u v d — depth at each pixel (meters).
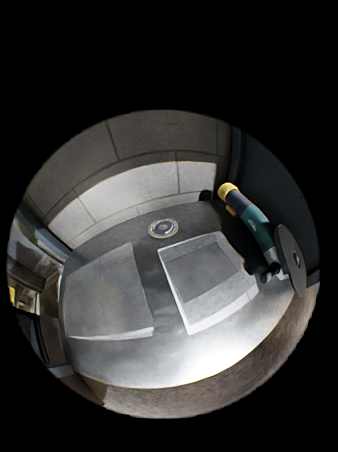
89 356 0.135
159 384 0.098
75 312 0.210
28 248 0.224
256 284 0.182
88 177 0.176
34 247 0.275
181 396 0.119
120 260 0.281
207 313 0.178
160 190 0.343
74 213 0.264
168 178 0.298
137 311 0.202
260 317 0.136
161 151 0.181
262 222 0.170
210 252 0.249
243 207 0.218
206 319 0.173
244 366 0.141
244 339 0.124
